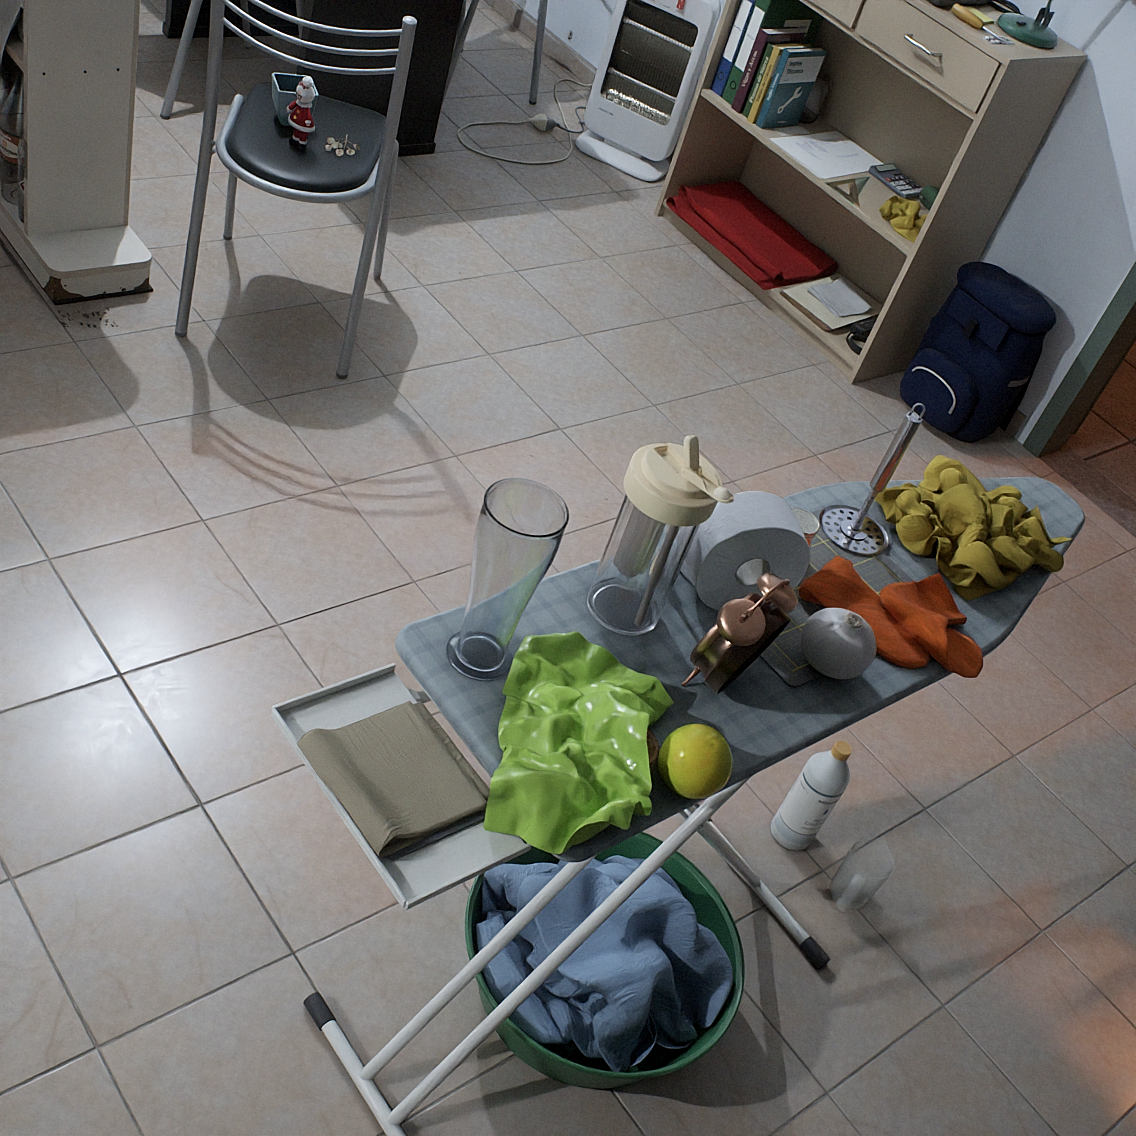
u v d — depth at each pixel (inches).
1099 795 112.19
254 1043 77.40
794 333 154.14
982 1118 87.00
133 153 142.93
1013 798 109.11
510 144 168.86
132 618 97.43
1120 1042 94.42
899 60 133.85
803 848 98.71
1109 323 138.44
